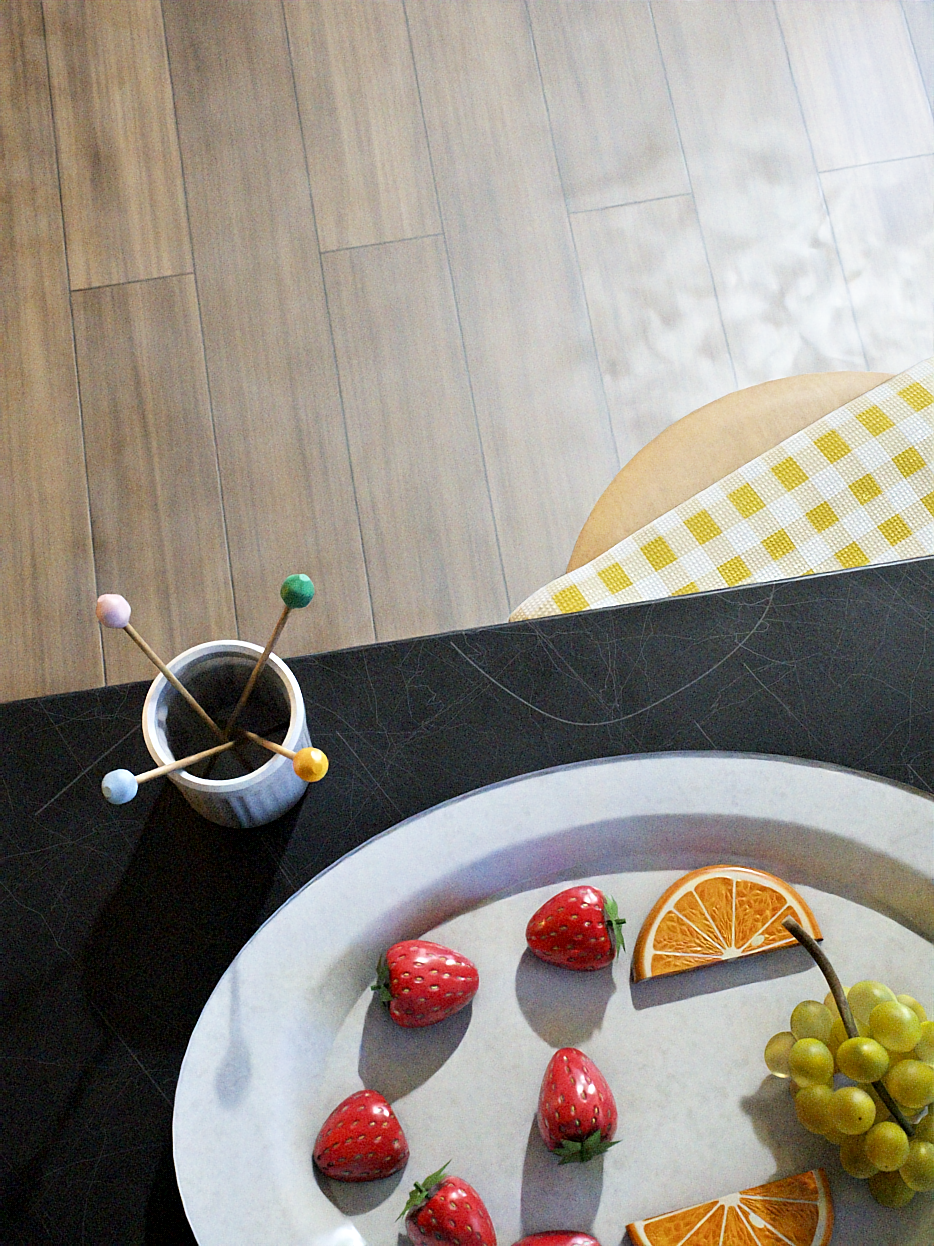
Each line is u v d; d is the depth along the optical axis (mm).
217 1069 758
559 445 1909
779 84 2052
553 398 1928
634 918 789
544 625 846
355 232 2012
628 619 845
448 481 1900
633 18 2093
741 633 840
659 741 823
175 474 1918
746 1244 733
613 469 1896
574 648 841
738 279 1968
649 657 838
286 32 2110
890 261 1966
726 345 1940
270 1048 762
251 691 786
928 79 2045
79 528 1901
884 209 1989
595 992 778
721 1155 753
